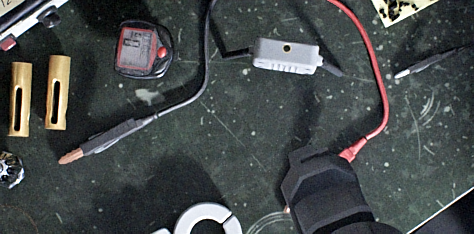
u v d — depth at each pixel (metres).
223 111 1.236
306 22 1.243
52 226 1.228
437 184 1.232
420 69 1.232
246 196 1.231
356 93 1.238
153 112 1.231
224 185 1.231
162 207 1.230
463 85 1.239
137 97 1.237
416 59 1.241
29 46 1.240
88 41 1.241
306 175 0.995
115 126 1.209
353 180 1.004
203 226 1.229
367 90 1.238
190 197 1.230
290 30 1.242
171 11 1.243
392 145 1.235
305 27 1.242
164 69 1.208
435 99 1.238
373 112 1.237
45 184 1.231
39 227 1.228
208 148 1.234
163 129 1.235
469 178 1.233
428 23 1.243
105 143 1.213
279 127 1.236
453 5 1.245
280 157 1.234
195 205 1.209
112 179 1.231
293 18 1.243
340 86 1.239
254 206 1.230
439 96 1.238
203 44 1.237
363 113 1.237
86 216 1.229
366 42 1.237
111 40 1.241
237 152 1.234
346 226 0.952
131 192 1.230
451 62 1.241
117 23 1.242
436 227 1.784
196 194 1.231
